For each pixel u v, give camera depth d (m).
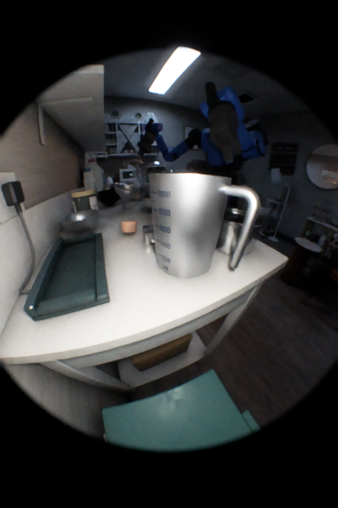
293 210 2.096
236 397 0.513
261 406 0.432
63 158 0.434
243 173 2.976
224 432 0.150
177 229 0.158
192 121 2.344
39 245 0.234
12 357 0.075
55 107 0.223
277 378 0.551
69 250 0.247
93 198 0.416
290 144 1.647
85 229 0.320
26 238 0.189
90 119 0.369
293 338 0.766
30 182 0.217
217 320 1.014
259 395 0.492
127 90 1.450
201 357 0.595
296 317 0.926
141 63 0.870
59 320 0.126
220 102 0.247
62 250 0.247
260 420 0.364
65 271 0.190
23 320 0.113
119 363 0.555
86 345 0.109
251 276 0.202
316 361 0.549
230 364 0.700
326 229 1.017
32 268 0.185
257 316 1.007
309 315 0.909
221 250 0.264
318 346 0.639
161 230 0.172
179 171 2.891
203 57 0.747
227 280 0.196
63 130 0.400
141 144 0.751
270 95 1.151
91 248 0.255
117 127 1.850
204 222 0.151
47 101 0.182
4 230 0.131
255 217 0.125
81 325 0.126
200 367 0.704
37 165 0.241
